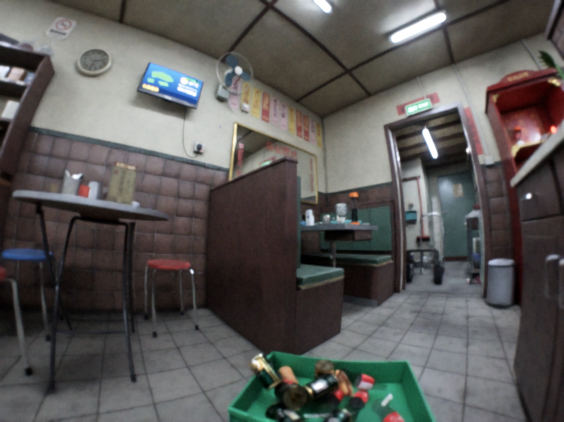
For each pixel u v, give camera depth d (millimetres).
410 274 2248
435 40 1341
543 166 261
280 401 480
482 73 1288
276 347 852
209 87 1841
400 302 1563
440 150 2962
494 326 707
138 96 1366
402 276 1945
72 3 827
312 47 1772
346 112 2767
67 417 241
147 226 1351
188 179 1621
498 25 889
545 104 810
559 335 166
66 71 929
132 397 421
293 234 955
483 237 1313
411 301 1537
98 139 1145
